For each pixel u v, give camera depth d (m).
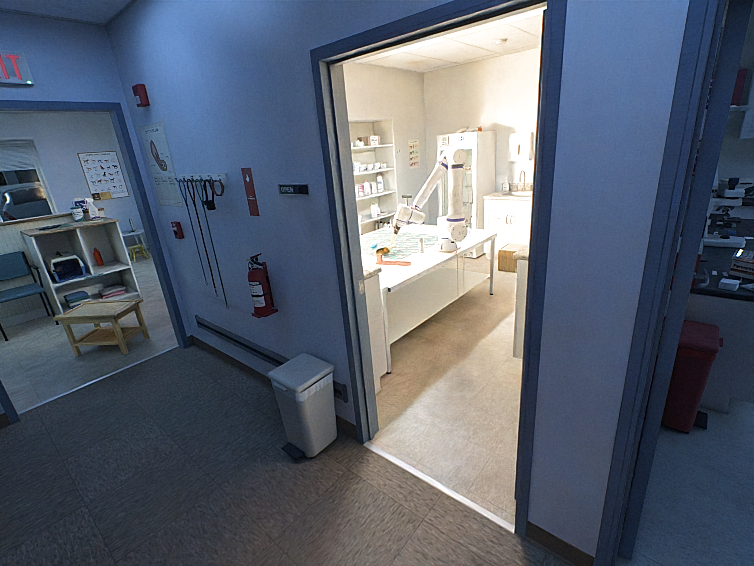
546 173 1.134
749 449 1.997
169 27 2.223
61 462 2.314
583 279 1.171
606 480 1.331
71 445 2.450
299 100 1.722
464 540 1.667
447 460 2.090
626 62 0.945
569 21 0.993
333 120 1.673
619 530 1.399
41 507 2.013
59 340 3.997
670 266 1.047
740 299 2.049
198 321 3.344
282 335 2.498
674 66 0.892
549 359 1.328
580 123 1.049
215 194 2.381
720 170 3.967
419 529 1.731
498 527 1.710
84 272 4.539
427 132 6.011
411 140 5.782
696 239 1.075
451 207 3.100
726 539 1.582
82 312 3.547
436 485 1.941
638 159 0.990
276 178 2.012
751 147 3.770
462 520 1.755
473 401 2.538
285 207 2.041
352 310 1.976
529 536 1.642
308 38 1.576
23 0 2.241
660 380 1.248
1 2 2.242
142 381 3.107
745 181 3.566
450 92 5.569
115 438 2.479
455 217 3.094
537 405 1.417
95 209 4.780
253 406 2.679
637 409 1.177
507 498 1.841
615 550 1.436
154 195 3.155
